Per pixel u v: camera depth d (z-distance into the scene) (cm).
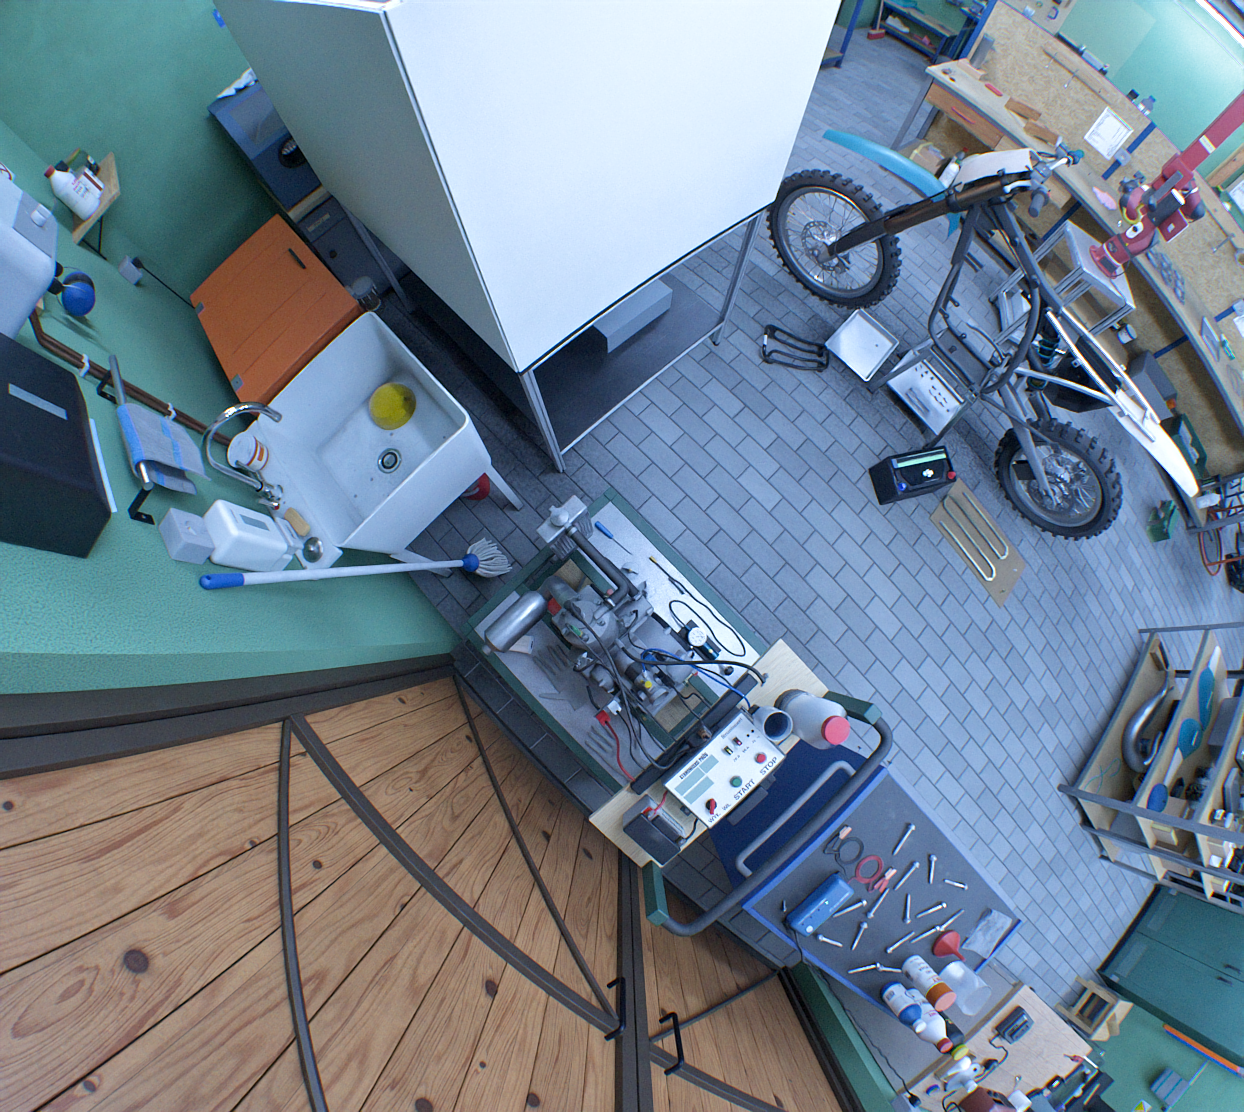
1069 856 170.9
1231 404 128.6
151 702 47.6
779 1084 80.0
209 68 82.8
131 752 40.7
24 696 26.6
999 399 212.5
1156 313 174.6
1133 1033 93.5
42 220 27.5
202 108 95.5
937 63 261.1
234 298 122.1
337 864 62.4
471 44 36.8
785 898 94.5
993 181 93.4
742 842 119.5
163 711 49.3
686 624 146.6
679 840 82.6
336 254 168.7
